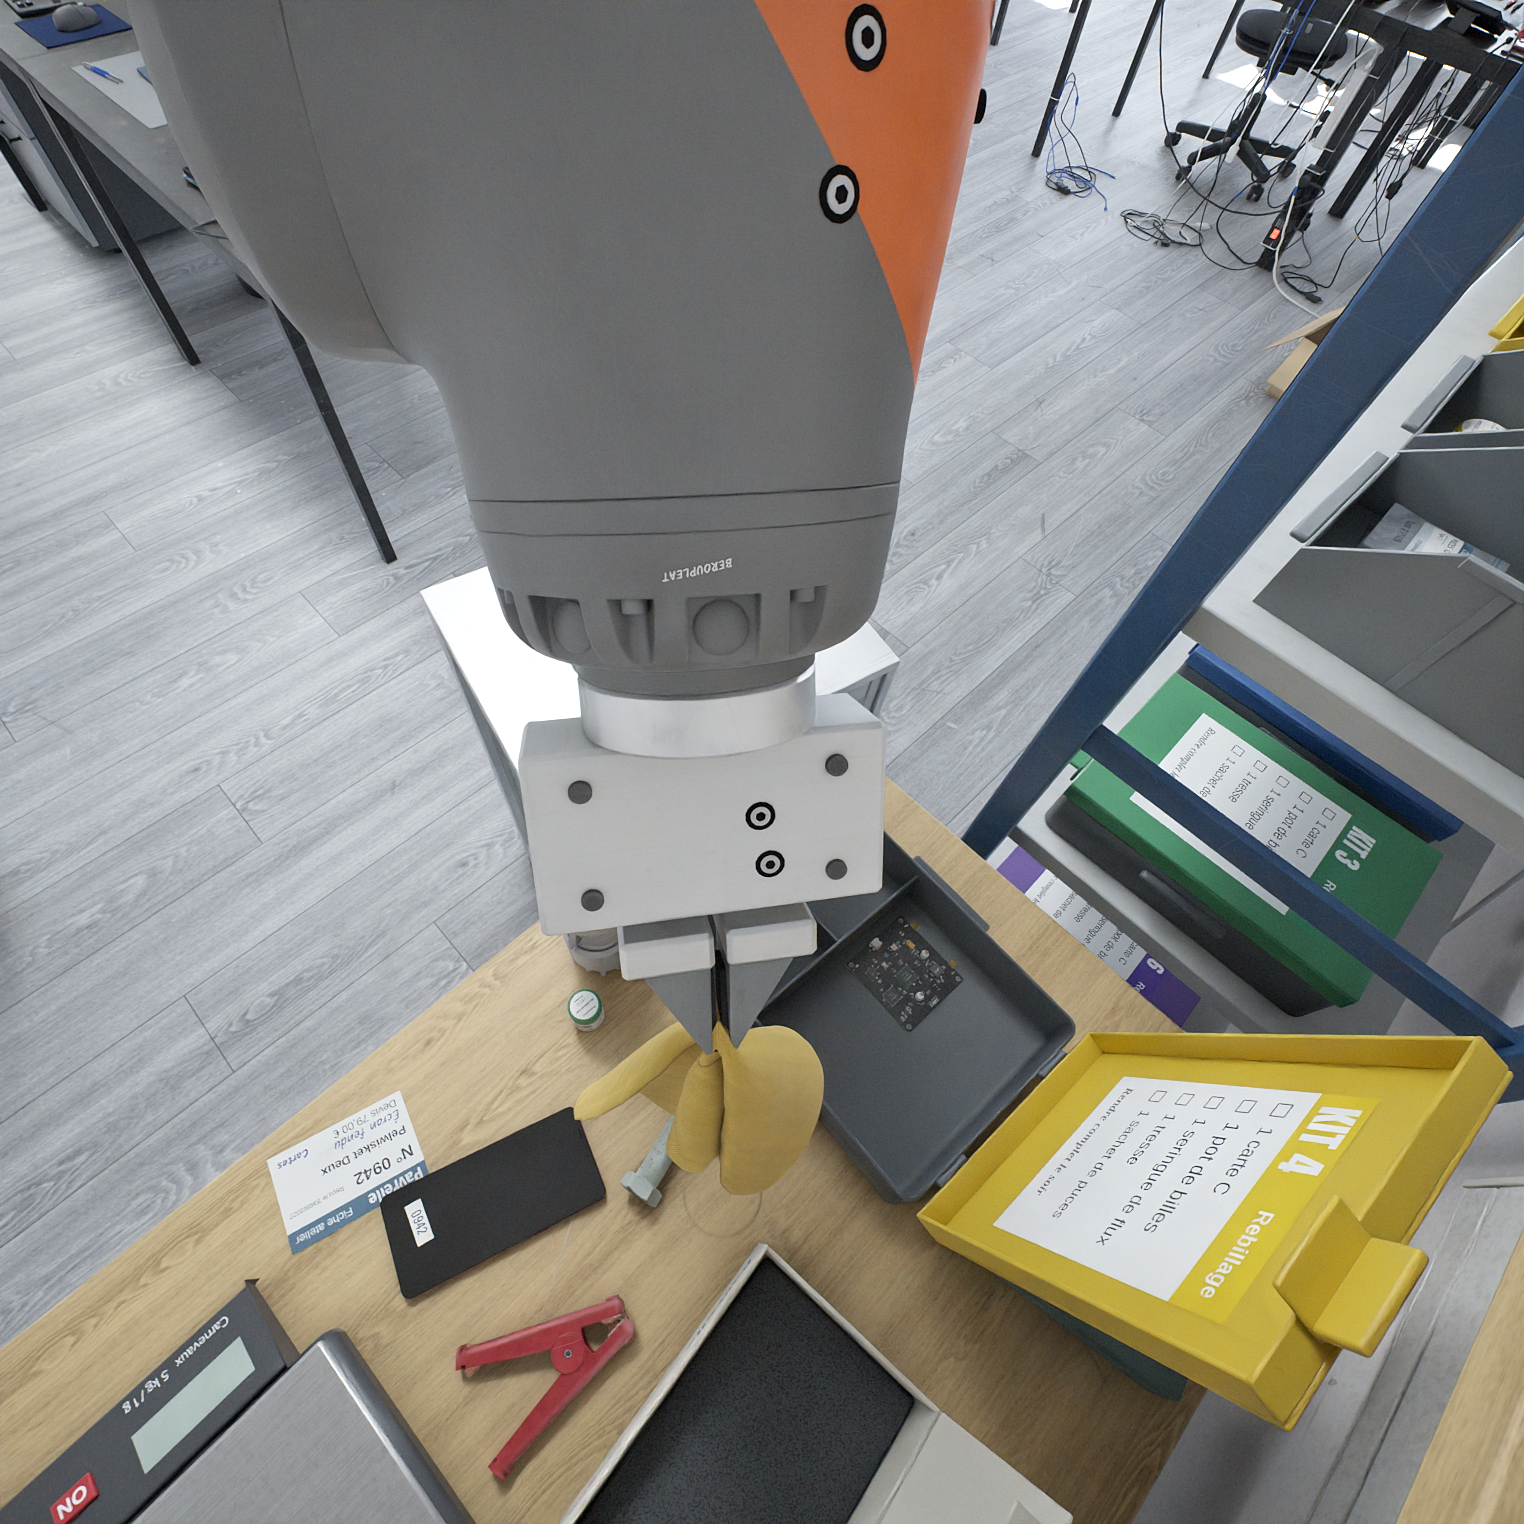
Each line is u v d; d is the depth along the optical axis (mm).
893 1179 654
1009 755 1941
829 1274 622
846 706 230
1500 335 668
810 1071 331
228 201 139
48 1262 1327
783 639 173
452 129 127
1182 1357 349
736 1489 543
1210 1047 546
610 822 210
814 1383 575
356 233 143
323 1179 633
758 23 122
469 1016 702
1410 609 497
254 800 1763
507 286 141
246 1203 622
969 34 142
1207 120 3778
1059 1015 679
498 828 1765
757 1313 593
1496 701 491
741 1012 247
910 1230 640
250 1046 1512
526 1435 551
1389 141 3139
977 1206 583
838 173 136
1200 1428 669
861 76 131
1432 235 346
